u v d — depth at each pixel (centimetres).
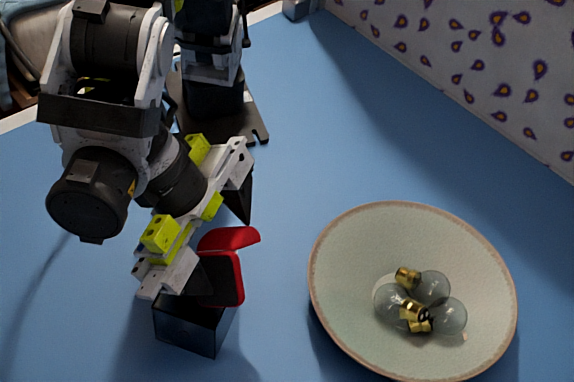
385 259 82.6
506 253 86.8
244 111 98.9
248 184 67.1
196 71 92.4
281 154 95.1
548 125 94.5
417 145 98.8
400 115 102.9
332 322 72.9
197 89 91.9
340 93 105.1
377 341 73.6
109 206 47.2
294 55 110.5
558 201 93.8
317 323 77.5
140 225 84.6
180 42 83.5
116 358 72.5
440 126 102.0
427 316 74.0
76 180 45.9
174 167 56.1
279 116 100.4
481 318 76.2
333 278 77.9
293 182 91.8
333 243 80.4
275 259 83.0
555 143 95.1
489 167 97.1
